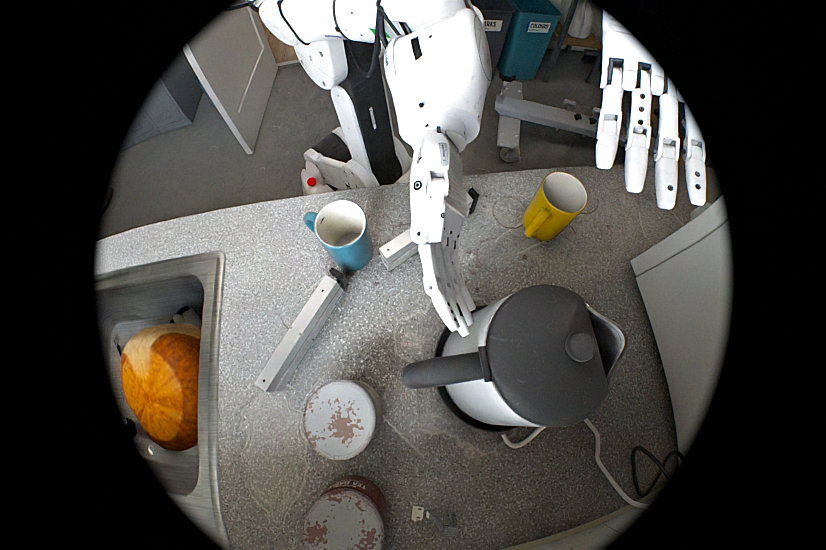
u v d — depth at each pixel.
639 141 0.161
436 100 0.234
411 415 0.414
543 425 0.215
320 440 0.317
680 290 0.376
